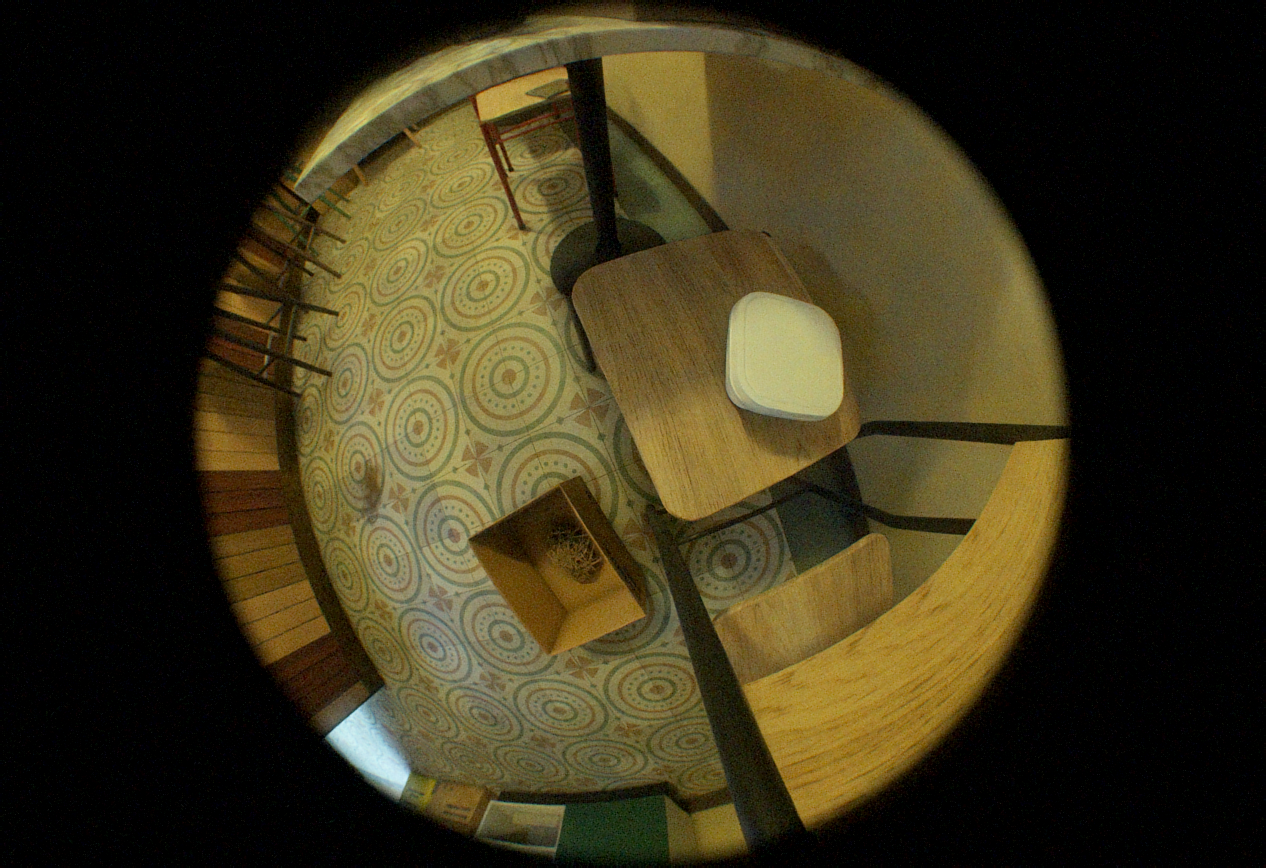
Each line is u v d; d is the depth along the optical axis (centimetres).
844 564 31.2
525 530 76.6
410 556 76.5
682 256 34.8
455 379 80.8
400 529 77.3
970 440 16.5
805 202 43.6
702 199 77.0
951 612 7.2
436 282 84.1
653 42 8.1
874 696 6.1
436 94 7.5
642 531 76.6
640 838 35.7
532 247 84.1
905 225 26.0
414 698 70.9
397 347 82.4
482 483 78.2
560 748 69.4
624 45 8.2
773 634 30.7
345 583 75.4
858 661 8.5
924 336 33.5
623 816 47.7
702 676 11.1
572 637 57.7
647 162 87.3
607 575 75.3
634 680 72.5
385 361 82.1
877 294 40.2
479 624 74.6
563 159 88.4
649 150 83.3
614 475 77.9
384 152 98.0
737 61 25.9
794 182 42.3
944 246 21.3
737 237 35.0
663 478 32.6
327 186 8.5
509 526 76.0
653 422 33.1
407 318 83.2
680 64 37.1
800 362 26.3
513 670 73.1
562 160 88.3
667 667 72.9
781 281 34.4
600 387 79.8
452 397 80.4
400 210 89.2
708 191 72.4
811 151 32.7
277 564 51.3
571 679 72.8
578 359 80.5
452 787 60.1
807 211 44.8
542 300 82.3
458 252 85.0
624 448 78.4
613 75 61.5
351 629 72.8
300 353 84.5
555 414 79.4
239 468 45.3
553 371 80.4
